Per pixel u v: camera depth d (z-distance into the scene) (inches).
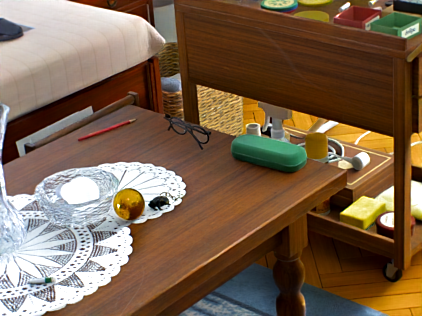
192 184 82.71
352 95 96.95
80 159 88.09
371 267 106.01
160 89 120.71
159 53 138.96
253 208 78.62
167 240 75.39
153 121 93.87
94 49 111.25
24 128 107.69
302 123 137.46
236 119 134.32
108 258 73.61
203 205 79.57
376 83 94.65
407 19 95.52
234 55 104.95
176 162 86.32
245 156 85.04
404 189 96.78
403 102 93.25
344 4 102.18
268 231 77.04
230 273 77.86
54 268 72.94
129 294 69.58
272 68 102.24
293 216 79.00
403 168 95.92
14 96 104.65
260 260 108.65
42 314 68.16
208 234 75.72
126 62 115.06
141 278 71.20
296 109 102.11
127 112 96.04
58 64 108.03
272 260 108.50
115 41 113.21
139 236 76.17
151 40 117.05
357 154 114.27
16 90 104.65
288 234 81.24
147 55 117.07
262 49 102.20
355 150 115.16
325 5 103.69
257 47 102.54
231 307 101.05
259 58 102.89
